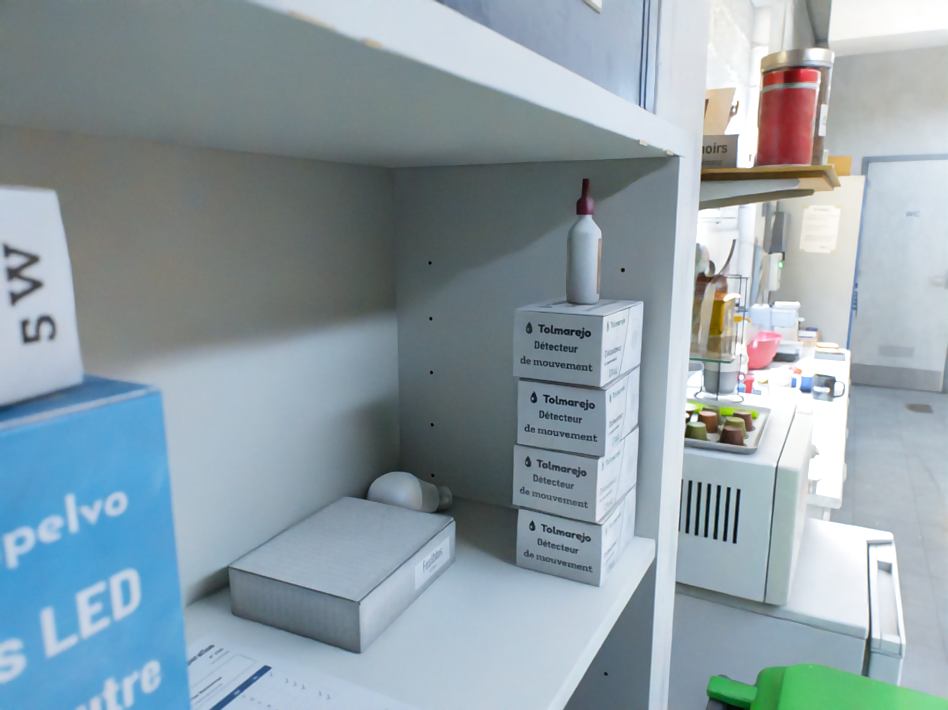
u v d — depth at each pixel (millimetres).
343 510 666
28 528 194
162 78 284
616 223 668
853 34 4178
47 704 204
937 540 3323
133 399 220
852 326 6405
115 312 500
